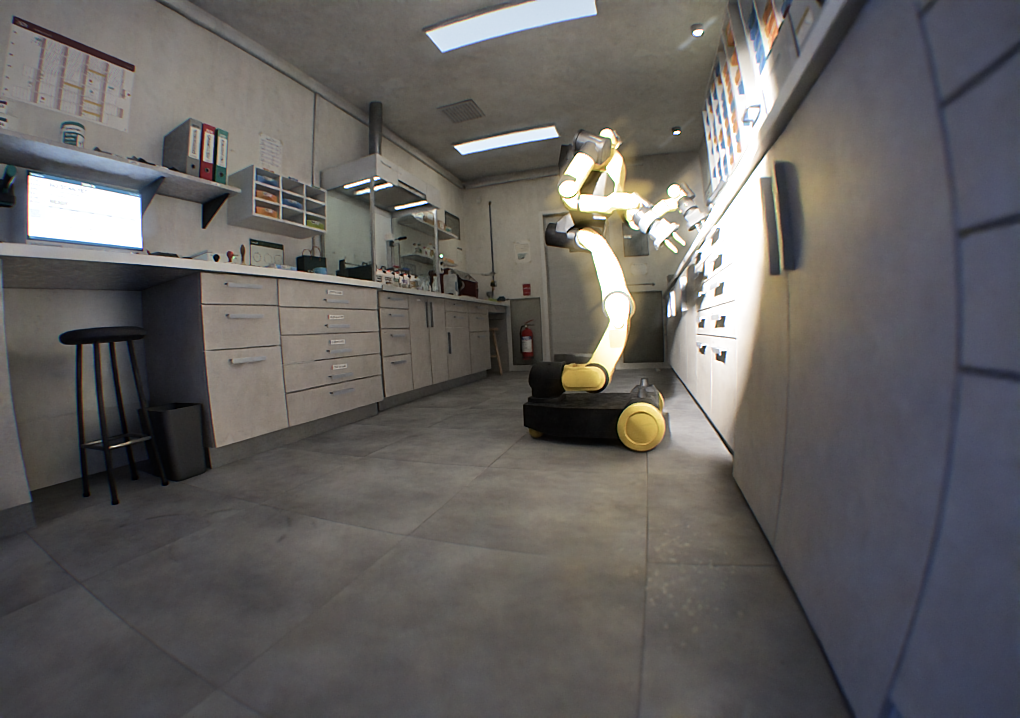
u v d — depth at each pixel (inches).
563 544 38.13
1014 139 6.78
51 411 51.84
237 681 20.10
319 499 51.50
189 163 66.42
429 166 183.36
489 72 117.75
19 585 25.10
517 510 46.85
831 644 17.70
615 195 60.07
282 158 102.54
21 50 40.42
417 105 135.58
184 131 65.81
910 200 12.15
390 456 71.43
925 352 12.19
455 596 30.51
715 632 23.27
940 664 9.34
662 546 35.65
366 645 24.61
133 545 35.61
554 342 216.16
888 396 14.96
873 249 15.52
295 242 109.97
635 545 36.53
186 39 69.19
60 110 48.74
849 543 17.68
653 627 24.87
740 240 41.57
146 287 65.45
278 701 19.03
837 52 14.99
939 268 10.99
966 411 9.89
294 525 43.43
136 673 19.06
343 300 94.42
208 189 73.48
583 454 67.06
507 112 145.27
